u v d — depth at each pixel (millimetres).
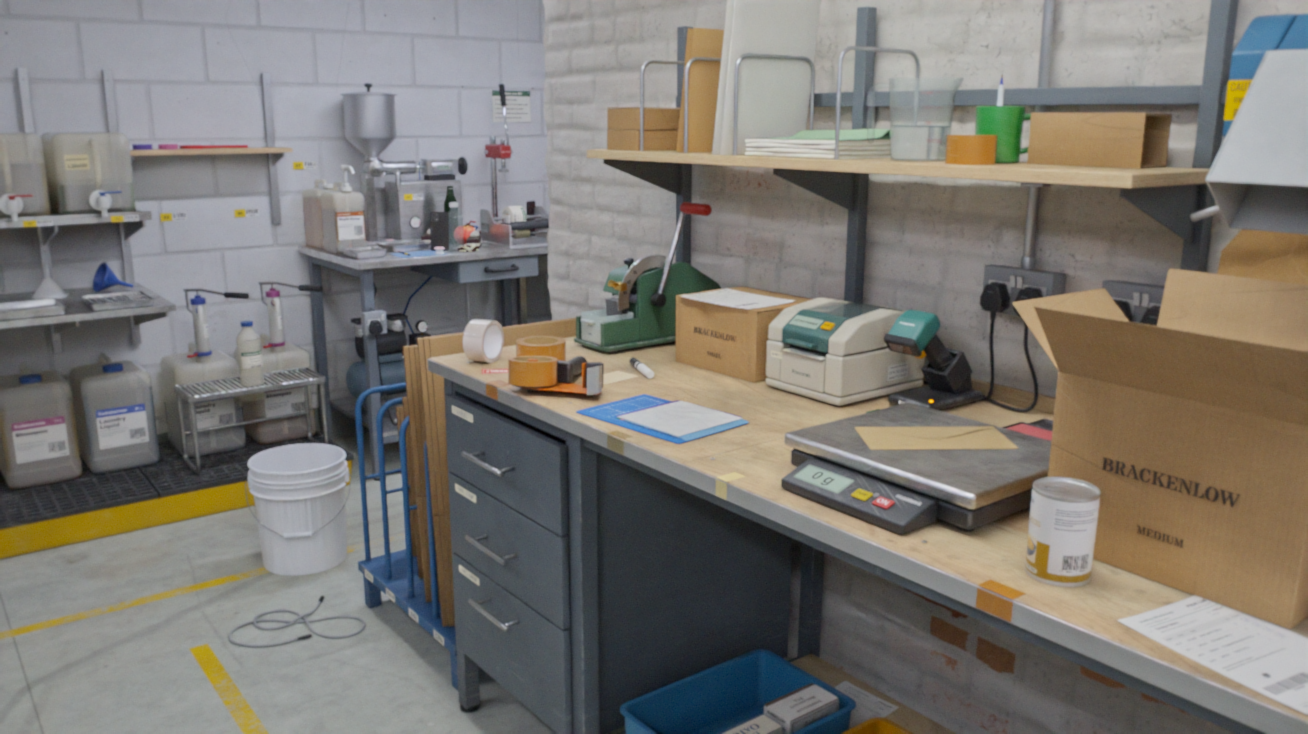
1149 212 1541
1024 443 1533
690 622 2261
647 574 2157
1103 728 1948
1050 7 1803
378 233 4675
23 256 3839
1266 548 1102
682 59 2583
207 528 3682
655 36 2733
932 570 1256
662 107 2530
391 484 4138
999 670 2119
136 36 3932
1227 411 1117
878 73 2157
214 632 2933
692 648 2280
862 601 2404
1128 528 1230
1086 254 1839
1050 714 2034
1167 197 1566
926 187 2100
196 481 3783
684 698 2105
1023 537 1343
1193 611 1138
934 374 1959
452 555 2470
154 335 4174
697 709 2132
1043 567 1206
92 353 4046
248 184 4290
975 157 1697
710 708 2155
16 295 3774
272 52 4249
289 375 4115
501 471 2082
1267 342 1291
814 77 2205
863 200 2199
